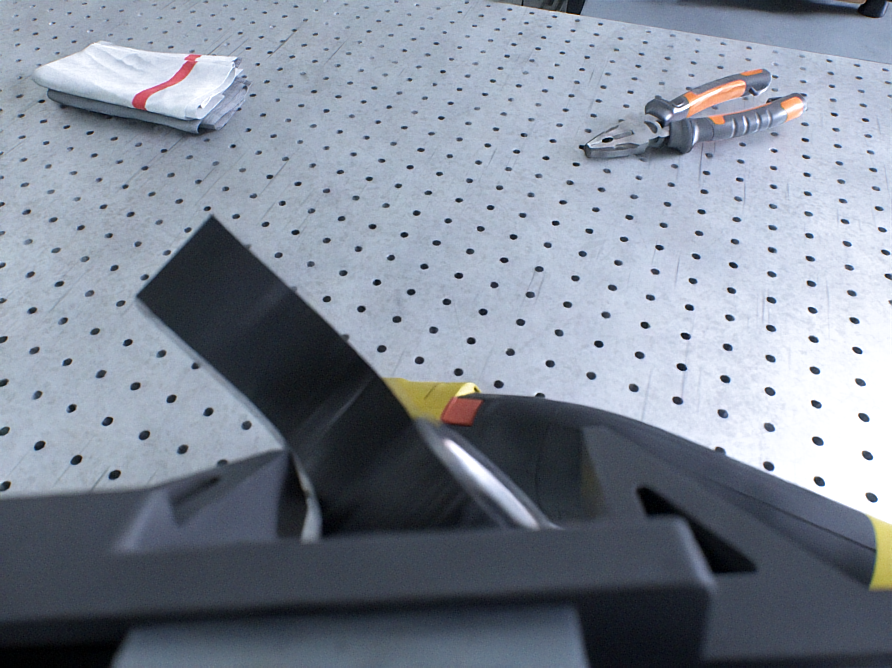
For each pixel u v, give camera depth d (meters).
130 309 0.379
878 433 0.324
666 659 0.054
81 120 0.511
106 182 0.459
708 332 0.367
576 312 0.377
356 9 0.643
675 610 0.050
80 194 0.450
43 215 0.435
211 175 0.464
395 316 0.376
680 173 0.465
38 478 0.308
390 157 0.478
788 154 0.481
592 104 0.527
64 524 0.062
